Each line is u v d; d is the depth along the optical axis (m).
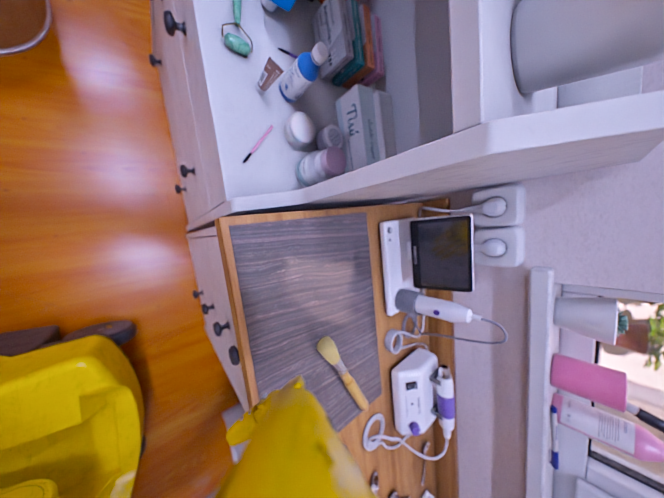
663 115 0.127
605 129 0.132
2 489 0.392
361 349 0.423
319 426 0.066
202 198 0.547
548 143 0.138
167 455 0.948
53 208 0.725
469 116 0.153
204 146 0.431
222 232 0.263
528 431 0.438
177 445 0.970
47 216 0.718
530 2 0.165
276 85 0.412
